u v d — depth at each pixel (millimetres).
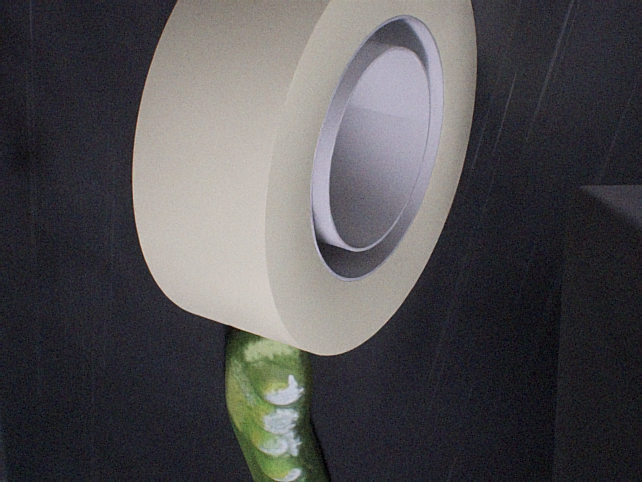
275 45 176
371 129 213
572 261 86
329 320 198
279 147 175
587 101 212
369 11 186
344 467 305
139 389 327
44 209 301
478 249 243
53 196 296
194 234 183
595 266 79
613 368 74
